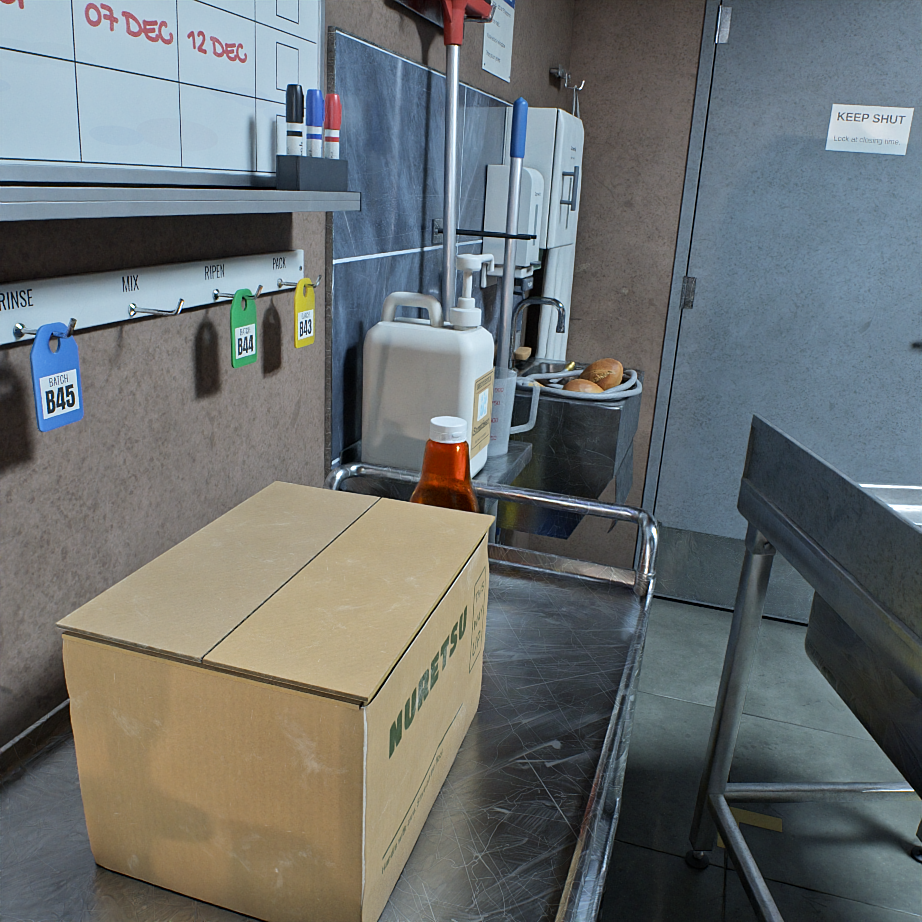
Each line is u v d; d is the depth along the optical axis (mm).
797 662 2491
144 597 555
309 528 682
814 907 1601
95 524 799
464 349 1188
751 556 1462
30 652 740
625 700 778
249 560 619
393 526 696
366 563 626
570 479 1866
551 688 829
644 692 2304
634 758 2023
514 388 2005
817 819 1843
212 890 549
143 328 823
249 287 977
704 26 2285
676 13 2302
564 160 1882
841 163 2286
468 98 1605
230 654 495
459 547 663
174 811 533
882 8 2142
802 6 2200
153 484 877
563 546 2905
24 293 660
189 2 781
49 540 743
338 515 711
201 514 972
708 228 2450
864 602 1046
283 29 943
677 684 2346
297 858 516
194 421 931
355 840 497
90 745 539
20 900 544
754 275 2448
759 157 2348
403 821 572
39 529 729
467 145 1643
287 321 1095
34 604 736
